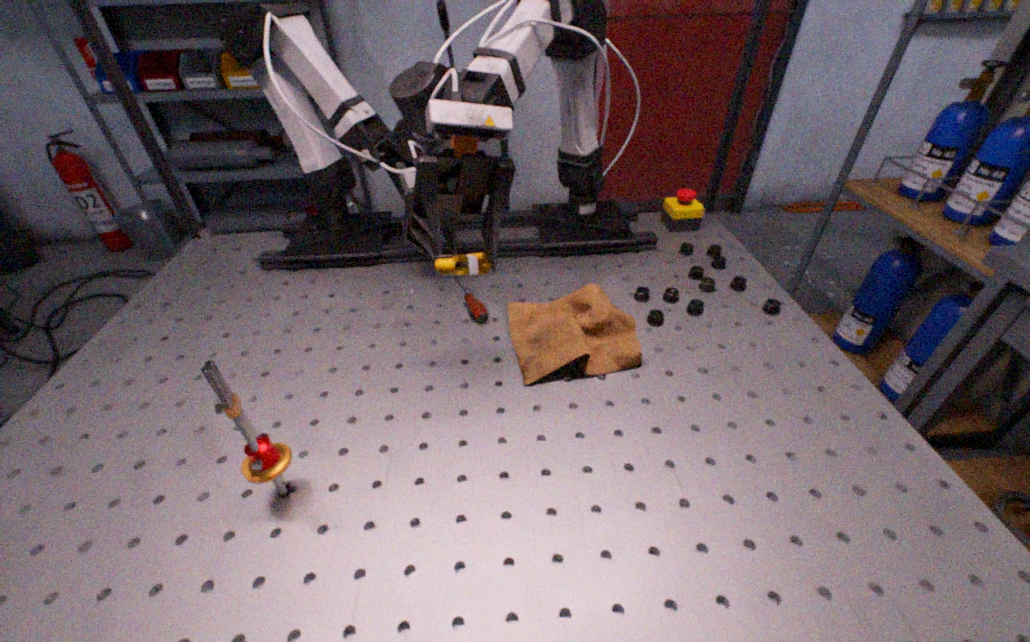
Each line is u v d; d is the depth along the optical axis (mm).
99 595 457
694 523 498
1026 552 466
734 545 479
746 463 555
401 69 2285
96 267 2489
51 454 588
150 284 900
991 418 1450
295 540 493
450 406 636
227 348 744
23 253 2473
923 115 2598
